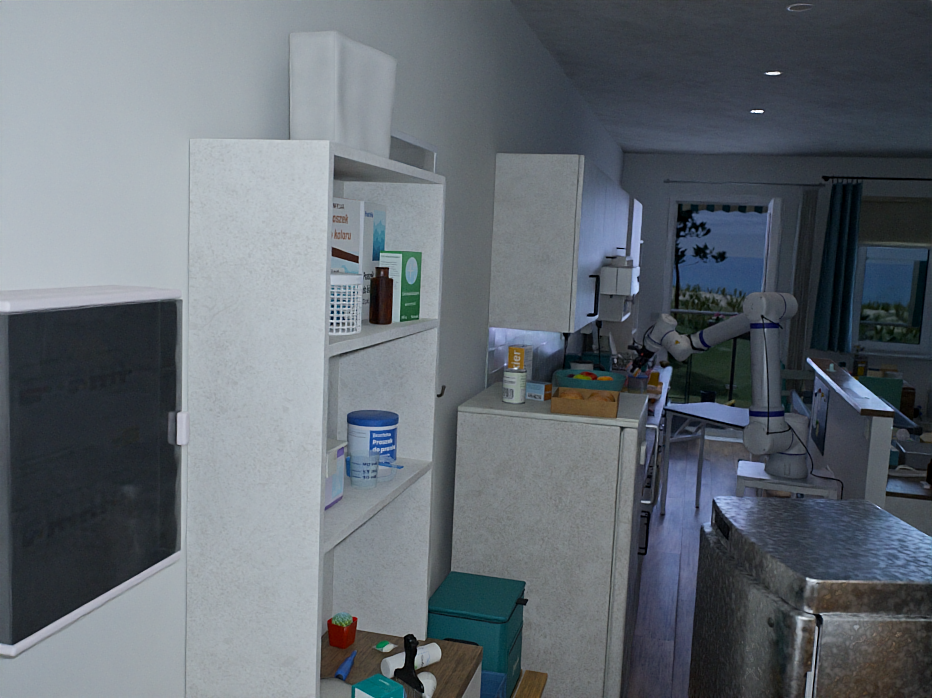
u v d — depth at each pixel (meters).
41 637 0.931
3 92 0.962
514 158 3.205
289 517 1.332
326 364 1.302
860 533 2.535
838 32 3.519
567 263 3.194
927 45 3.664
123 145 1.166
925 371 7.734
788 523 2.600
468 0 2.724
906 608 2.176
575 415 2.687
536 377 4.383
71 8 1.054
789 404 7.838
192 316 1.340
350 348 1.388
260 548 1.350
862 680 2.177
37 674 1.080
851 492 3.975
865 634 2.163
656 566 4.899
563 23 3.571
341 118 1.470
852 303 7.879
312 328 1.290
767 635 2.261
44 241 1.039
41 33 1.010
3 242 0.978
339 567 1.964
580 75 4.625
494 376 3.443
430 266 1.839
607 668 2.731
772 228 7.127
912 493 3.657
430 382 1.865
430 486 1.888
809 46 3.772
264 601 1.358
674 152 7.958
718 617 2.563
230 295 1.320
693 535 5.468
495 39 3.094
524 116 3.673
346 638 1.868
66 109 1.058
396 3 2.117
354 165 1.447
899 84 4.487
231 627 1.378
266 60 1.522
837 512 2.736
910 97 4.824
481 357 3.237
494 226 3.250
